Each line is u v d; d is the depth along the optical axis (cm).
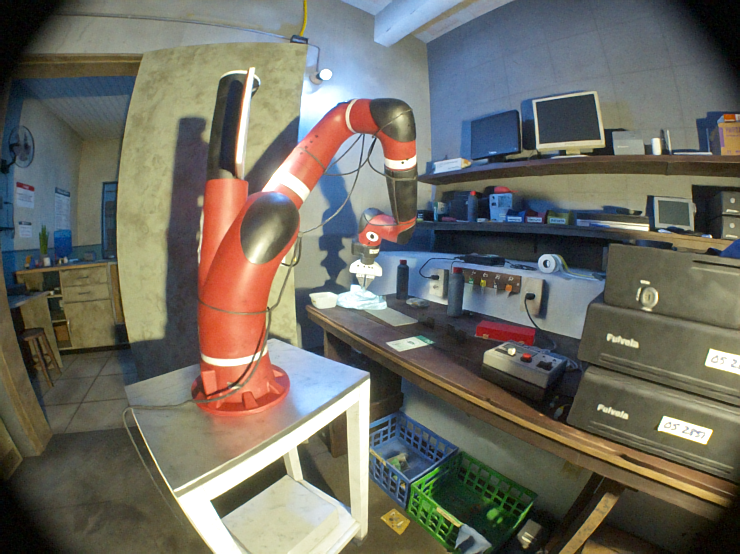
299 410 42.2
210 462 26.6
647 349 23.3
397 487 89.0
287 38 110.1
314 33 119.3
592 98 81.8
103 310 178.6
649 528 34.9
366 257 99.9
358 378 54.9
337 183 149.5
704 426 13.9
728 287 14.4
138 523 52.3
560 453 30.8
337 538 56.8
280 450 36.2
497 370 47.1
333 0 118.6
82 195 240.4
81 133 203.1
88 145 228.4
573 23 79.5
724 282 14.8
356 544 66.1
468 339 73.1
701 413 14.6
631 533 39.1
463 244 176.7
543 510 70.4
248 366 42.0
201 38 84.1
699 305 17.8
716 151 41.4
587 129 87.8
